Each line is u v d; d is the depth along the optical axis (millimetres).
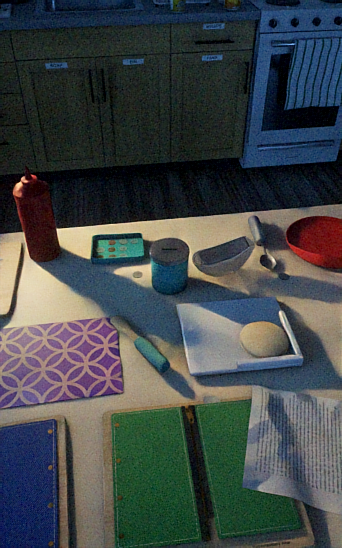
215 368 918
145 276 1140
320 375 923
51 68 2445
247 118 2784
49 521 705
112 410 850
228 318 1017
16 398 882
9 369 931
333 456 798
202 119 2756
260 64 2540
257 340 954
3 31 2303
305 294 1093
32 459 777
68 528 702
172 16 2337
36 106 2557
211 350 952
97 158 2806
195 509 717
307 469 778
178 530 695
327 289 1106
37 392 892
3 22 2243
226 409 846
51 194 2813
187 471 762
